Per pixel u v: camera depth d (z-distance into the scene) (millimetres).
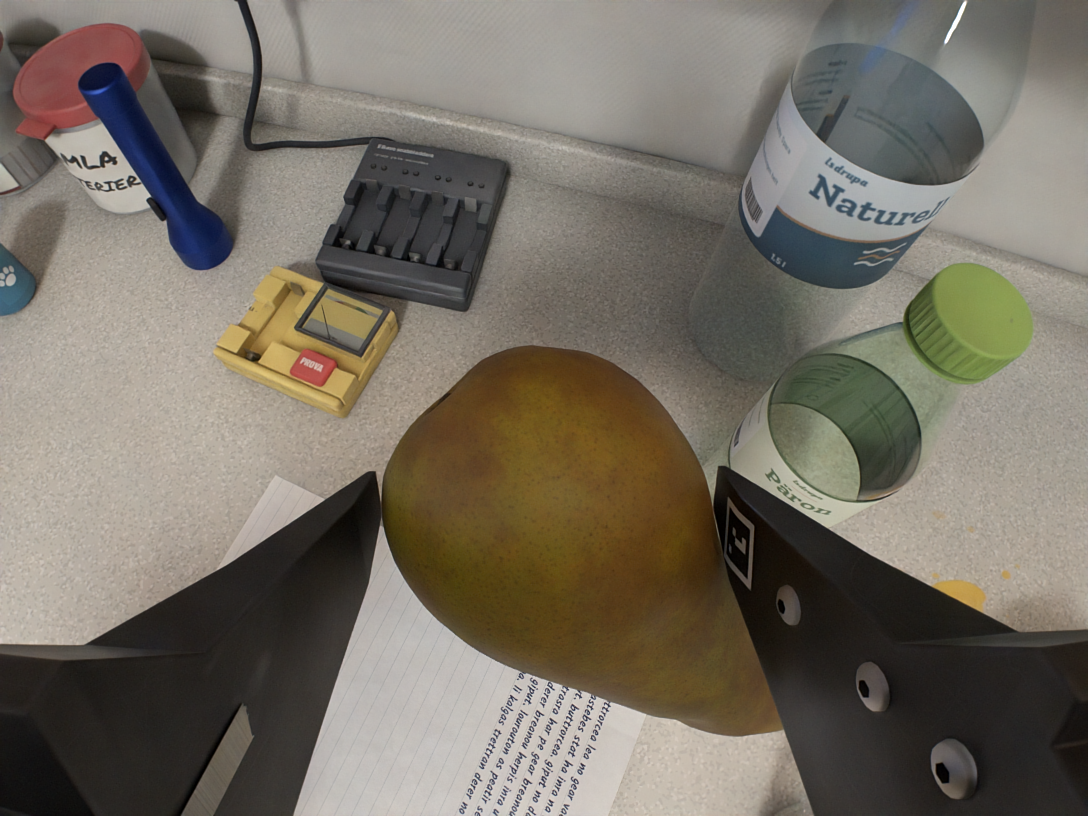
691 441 398
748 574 107
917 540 376
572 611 97
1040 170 364
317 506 109
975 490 391
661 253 458
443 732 323
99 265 437
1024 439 407
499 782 314
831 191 264
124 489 370
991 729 54
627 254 457
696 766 321
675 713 126
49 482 369
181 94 489
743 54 362
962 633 70
